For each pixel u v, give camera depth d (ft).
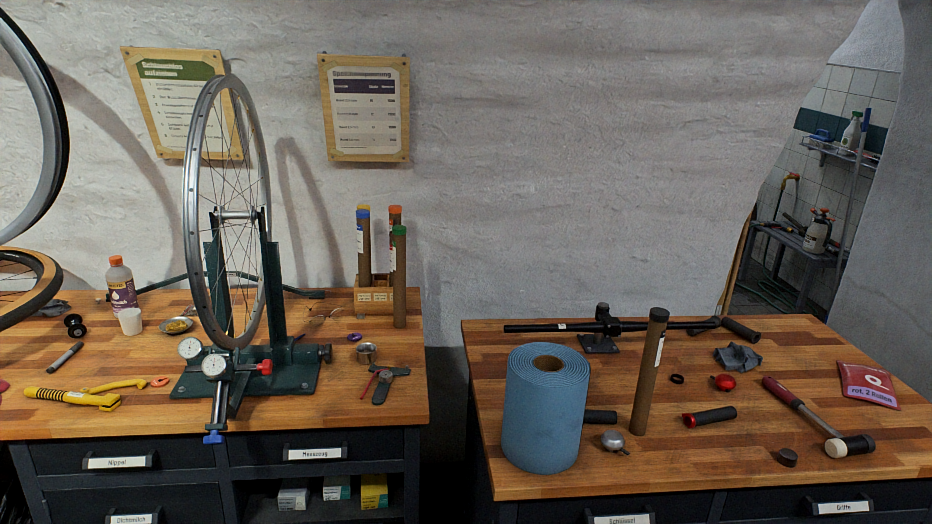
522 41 5.178
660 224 6.729
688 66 5.502
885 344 9.600
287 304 6.123
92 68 4.998
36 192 4.089
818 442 4.457
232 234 6.287
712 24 5.213
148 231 6.150
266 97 5.362
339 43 5.033
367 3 4.781
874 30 11.502
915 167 9.023
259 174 5.398
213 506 4.816
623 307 7.281
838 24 5.290
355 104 5.298
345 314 5.980
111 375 4.846
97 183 5.742
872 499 4.353
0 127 5.330
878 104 11.272
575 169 6.221
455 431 7.775
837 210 12.341
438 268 6.734
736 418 4.685
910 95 9.110
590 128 5.909
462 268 6.766
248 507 5.322
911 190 9.101
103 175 5.708
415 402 4.692
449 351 7.291
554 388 3.733
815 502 4.298
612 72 5.494
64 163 4.191
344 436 4.687
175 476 4.651
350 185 6.059
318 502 5.411
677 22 5.171
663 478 4.034
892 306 9.448
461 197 6.230
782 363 5.481
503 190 6.256
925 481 4.467
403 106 5.356
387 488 5.393
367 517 5.277
